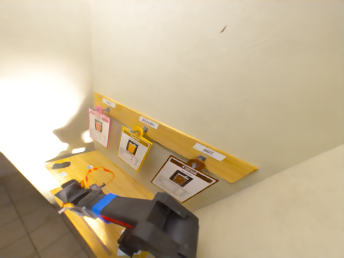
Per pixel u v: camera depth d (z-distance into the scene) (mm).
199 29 230
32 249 789
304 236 134
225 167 306
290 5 164
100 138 569
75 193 321
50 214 984
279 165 249
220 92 255
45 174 684
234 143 282
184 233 173
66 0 316
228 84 241
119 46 353
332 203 138
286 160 239
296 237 140
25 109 416
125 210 198
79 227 671
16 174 1200
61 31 348
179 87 301
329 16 151
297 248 131
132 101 419
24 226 877
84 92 515
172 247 147
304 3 157
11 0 265
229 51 219
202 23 224
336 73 166
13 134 443
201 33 231
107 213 210
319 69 172
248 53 206
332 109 180
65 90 460
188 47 253
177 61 278
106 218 230
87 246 874
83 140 704
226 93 249
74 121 578
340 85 168
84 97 530
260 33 189
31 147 522
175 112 338
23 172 579
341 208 128
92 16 363
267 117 228
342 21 148
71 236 899
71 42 379
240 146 277
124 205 213
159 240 143
